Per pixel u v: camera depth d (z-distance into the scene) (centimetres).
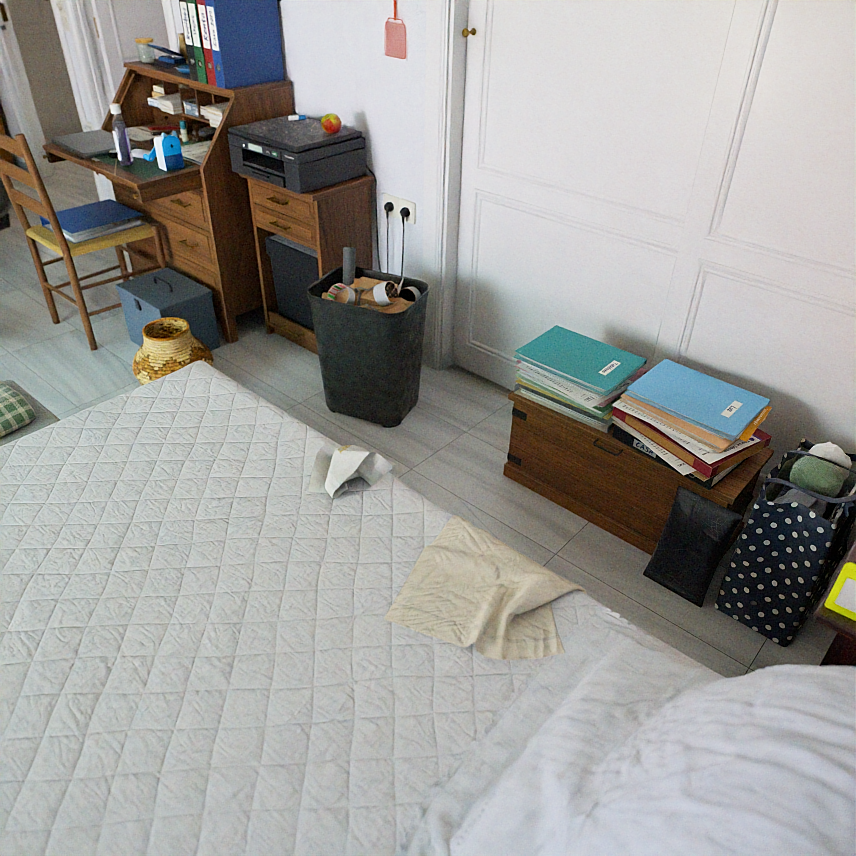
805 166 182.7
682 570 201.7
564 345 224.2
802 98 176.7
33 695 117.1
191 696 117.6
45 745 110.2
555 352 220.5
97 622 129.2
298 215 275.2
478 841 94.0
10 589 134.9
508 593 136.4
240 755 109.6
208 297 301.1
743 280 205.0
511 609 129.8
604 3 202.2
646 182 216.4
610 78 210.2
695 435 193.0
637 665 116.3
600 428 214.6
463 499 238.5
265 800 104.2
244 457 168.7
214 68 271.6
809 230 188.4
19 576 137.6
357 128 277.1
